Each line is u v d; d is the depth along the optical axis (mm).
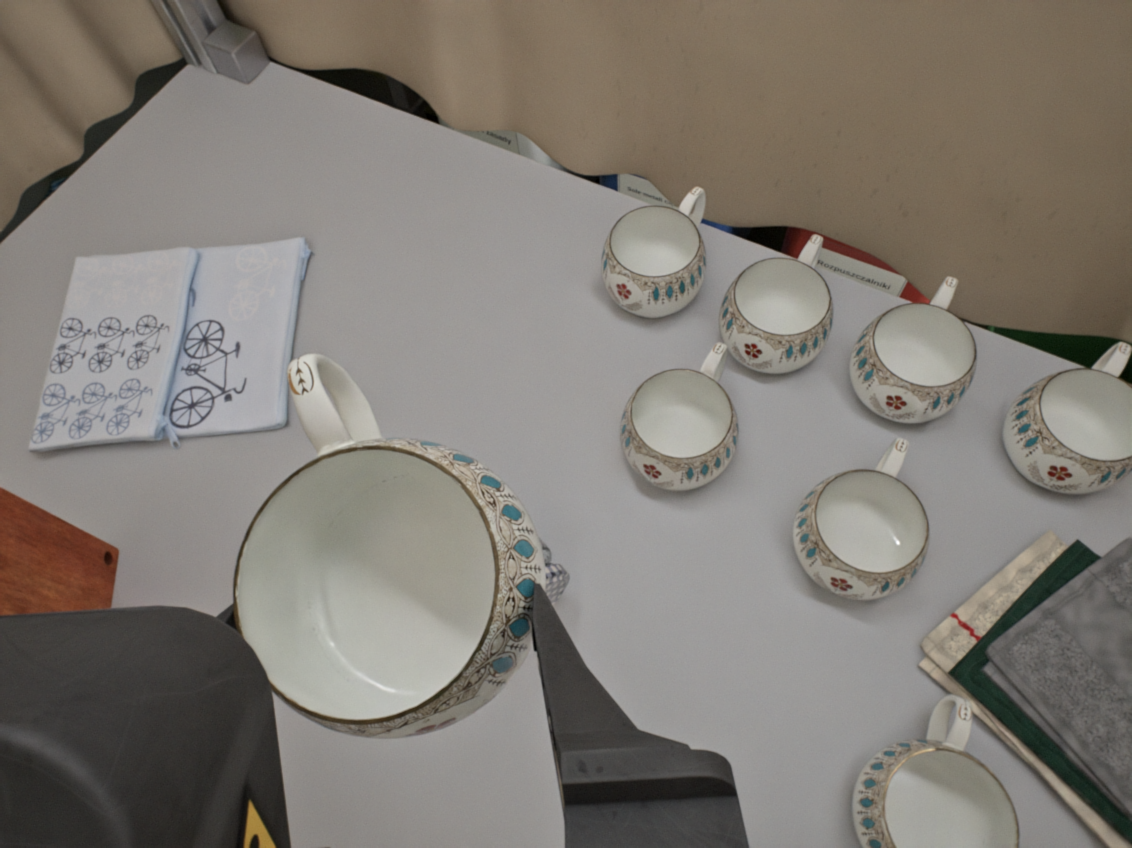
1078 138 446
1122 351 514
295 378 202
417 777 484
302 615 236
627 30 563
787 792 467
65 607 497
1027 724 455
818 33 493
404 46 701
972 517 534
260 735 72
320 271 662
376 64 758
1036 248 521
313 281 658
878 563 516
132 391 601
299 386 201
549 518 552
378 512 246
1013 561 505
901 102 509
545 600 196
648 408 573
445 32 634
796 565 527
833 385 584
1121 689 452
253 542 208
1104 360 541
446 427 589
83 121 750
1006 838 424
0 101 667
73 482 589
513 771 482
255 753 71
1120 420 533
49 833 52
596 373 602
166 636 69
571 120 642
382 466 240
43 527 487
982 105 475
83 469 593
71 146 728
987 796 443
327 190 702
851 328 605
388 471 243
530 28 590
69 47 698
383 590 241
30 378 633
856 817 433
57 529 499
